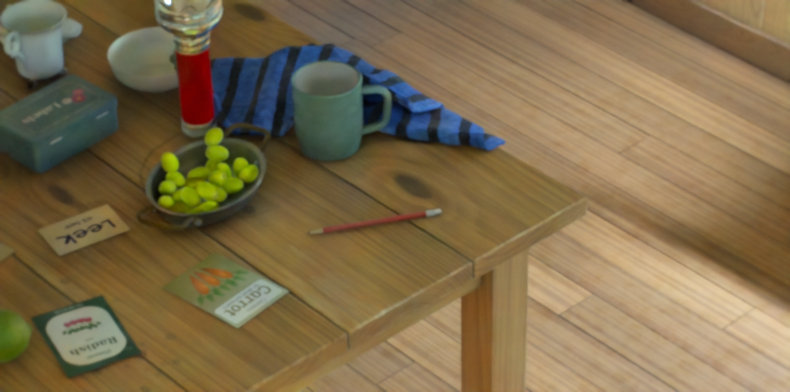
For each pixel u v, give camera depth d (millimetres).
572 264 3589
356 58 2715
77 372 2245
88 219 2466
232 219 2465
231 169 2545
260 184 2521
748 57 4088
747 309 3482
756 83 4035
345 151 2550
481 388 2638
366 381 3356
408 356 3404
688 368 3363
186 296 2346
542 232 2455
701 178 3785
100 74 2728
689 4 4152
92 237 2438
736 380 3337
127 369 2250
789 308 3480
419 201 2485
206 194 2457
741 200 3728
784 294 3510
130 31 2814
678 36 4180
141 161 2566
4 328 2231
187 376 2238
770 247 3615
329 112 2508
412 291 2347
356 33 4219
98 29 2820
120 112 2655
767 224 3669
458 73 4087
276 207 2482
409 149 2573
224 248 2420
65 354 2269
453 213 2464
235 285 2359
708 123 3928
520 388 2661
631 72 4077
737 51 4104
